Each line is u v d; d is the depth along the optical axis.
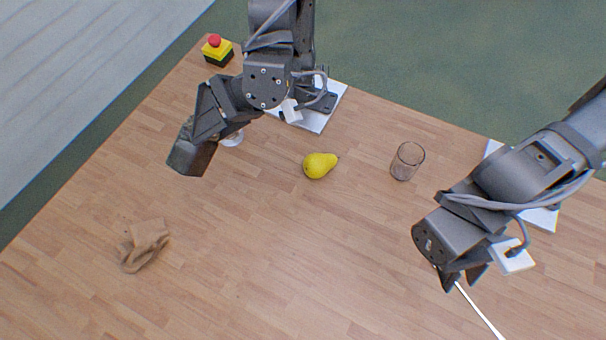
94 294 0.711
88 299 0.707
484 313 0.683
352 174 0.838
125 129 0.913
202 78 0.998
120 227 0.781
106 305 0.700
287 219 0.785
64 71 1.712
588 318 0.676
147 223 0.745
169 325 0.681
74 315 0.692
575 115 0.363
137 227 0.724
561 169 0.327
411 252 0.744
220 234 0.770
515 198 0.329
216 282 0.719
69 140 1.906
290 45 0.436
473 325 0.673
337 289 0.709
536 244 0.749
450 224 0.374
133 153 0.877
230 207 0.801
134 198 0.816
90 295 0.710
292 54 0.453
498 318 0.678
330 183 0.827
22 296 0.711
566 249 0.742
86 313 0.694
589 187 0.813
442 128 0.901
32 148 1.735
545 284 0.708
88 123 1.970
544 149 0.341
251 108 0.542
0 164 1.630
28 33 1.495
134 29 1.981
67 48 1.682
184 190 0.824
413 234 0.414
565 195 0.304
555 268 0.723
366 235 0.764
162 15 2.127
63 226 0.784
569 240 0.752
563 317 0.678
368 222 0.778
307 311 0.690
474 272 0.510
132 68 2.092
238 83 0.504
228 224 0.781
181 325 0.680
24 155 1.713
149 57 2.173
